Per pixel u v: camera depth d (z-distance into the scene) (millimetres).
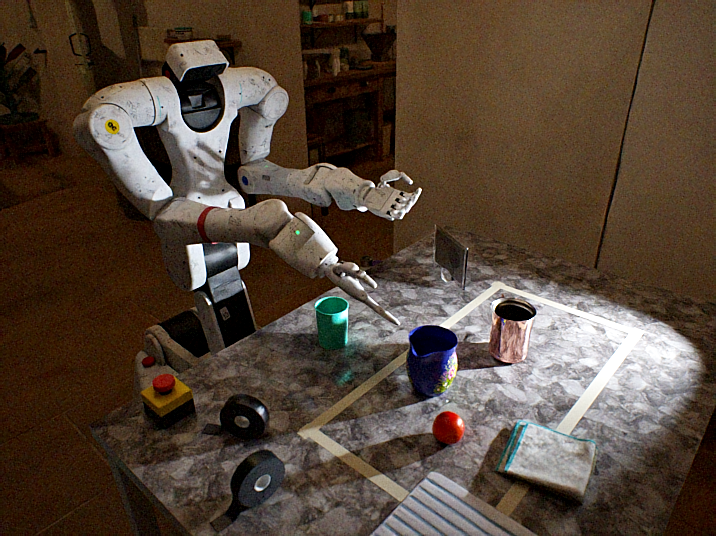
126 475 1027
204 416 1003
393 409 1010
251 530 789
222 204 1420
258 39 2960
